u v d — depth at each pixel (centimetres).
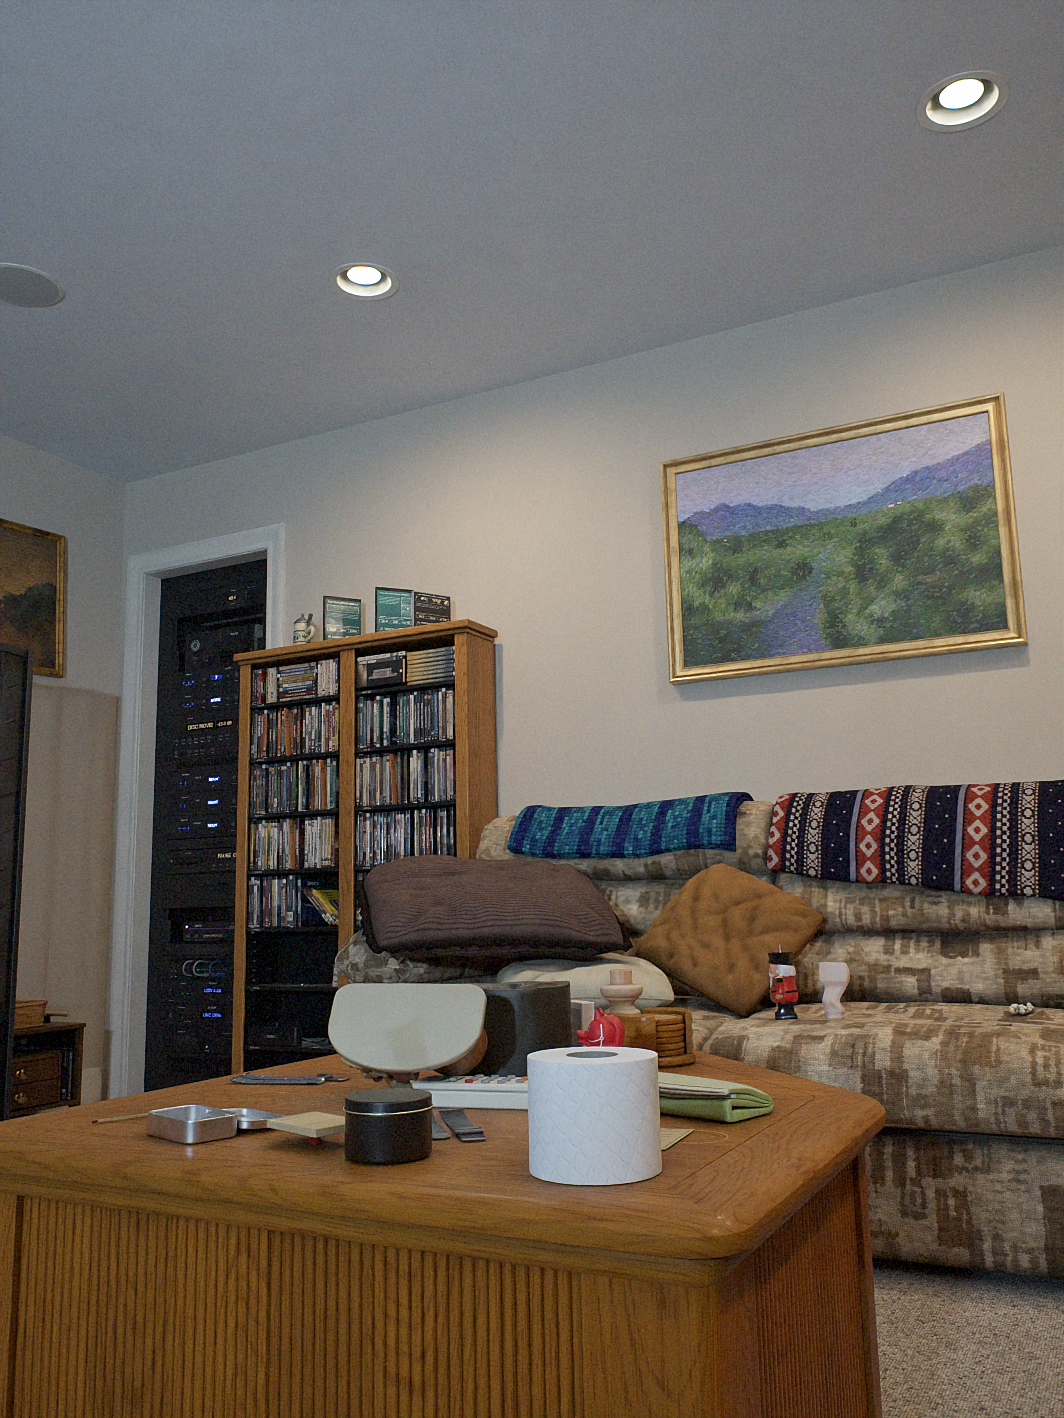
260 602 446.8
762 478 347.1
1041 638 306.8
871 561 328.3
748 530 346.9
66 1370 112.1
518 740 376.2
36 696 430.2
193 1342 105.6
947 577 318.0
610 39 239.1
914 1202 214.2
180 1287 107.0
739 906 280.8
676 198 293.6
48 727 433.6
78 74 245.7
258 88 251.1
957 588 316.3
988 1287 207.3
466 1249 92.6
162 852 452.6
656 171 282.6
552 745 370.2
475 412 402.3
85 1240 113.1
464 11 230.8
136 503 475.1
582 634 370.7
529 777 372.4
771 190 291.2
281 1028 378.8
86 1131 121.6
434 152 273.7
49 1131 122.1
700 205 296.8
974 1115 208.0
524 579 383.6
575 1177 93.7
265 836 394.2
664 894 307.4
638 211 298.8
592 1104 94.3
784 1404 98.8
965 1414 156.8
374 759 377.6
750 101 258.6
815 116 264.0
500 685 382.2
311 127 264.0
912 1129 224.6
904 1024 226.6
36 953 419.4
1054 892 261.4
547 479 384.9
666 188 289.4
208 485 457.4
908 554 323.8
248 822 399.7
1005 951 264.6
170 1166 106.1
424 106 257.9
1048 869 263.3
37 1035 407.9
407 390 399.2
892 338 337.0
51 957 424.9
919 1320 191.9
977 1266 208.8
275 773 396.0
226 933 433.3
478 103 257.3
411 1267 96.3
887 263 325.9
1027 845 266.2
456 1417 92.4
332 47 239.6
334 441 430.3
